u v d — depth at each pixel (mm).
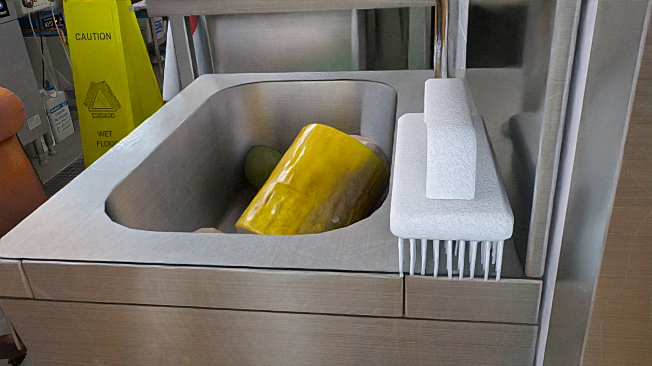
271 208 444
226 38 1443
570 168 245
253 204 458
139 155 463
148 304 331
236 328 328
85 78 2402
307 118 651
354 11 1368
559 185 263
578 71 235
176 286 321
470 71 570
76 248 337
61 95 3059
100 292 332
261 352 334
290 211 439
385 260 306
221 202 613
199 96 602
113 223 362
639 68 161
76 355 360
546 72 241
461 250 281
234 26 1425
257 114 652
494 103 396
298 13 1386
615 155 182
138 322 338
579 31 234
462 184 278
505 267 293
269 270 306
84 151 2511
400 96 560
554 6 228
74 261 326
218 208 604
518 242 300
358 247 319
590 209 207
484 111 453
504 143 351
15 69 2515
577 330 222
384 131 618
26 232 358
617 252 188
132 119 2421
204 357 343
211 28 1441
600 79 198
